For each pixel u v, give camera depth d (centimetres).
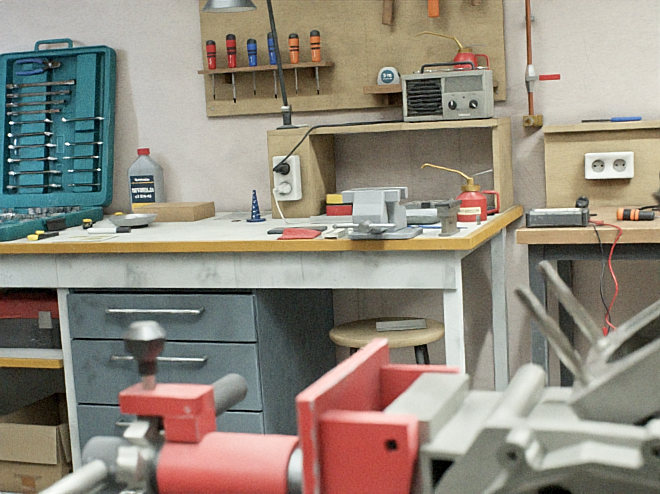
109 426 309.6
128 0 368.0
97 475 85.4
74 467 318.1
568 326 328.4
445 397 78.1
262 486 81.3
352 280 278.8
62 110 374.4
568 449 66.4
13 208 372.9
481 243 301.2
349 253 278.0
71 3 375.4
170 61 366.1
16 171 379.0
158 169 363.7
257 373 291.8
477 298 342.6
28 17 381.8
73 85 373.6
